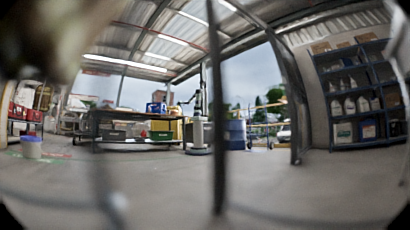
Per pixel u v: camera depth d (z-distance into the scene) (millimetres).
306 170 880
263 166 1236
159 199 580
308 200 417
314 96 1879
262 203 506
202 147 2217
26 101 2312
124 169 1071
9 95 463
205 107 2328
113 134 1965
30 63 111
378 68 852
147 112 2480
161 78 6729
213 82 586
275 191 624
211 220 393
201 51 4346
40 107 1656
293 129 1145
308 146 1574
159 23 2928
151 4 2032
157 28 3154
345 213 180
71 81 262
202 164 1479
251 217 390
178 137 3653
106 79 202
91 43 333
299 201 436
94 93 188
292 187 628
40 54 137
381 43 592
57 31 95
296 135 1110
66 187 411
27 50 77
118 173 928
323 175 672
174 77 6508
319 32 1776
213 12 691
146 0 269
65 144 1753
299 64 2106
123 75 5402
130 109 5327
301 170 910
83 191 453
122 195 551
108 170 954
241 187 763
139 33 3278
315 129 1803
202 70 4605
